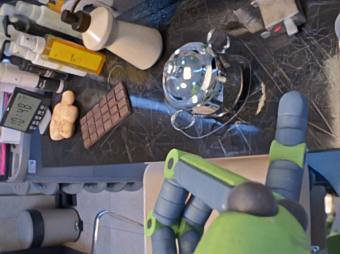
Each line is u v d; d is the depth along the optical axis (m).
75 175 1.206
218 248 0.090
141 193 1.799
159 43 0.490
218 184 0.113
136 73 0.550
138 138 0.527
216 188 0.113
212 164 0.132
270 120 0.364
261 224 0.092
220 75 0.347
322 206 1.082
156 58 0.496
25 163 0.927
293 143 0.146
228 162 0.816
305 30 0.343
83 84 0.678
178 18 0.492
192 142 0.443
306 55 0.340
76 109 0.658
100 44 0.427
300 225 0.103
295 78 0.347
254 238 0.090
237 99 0.375
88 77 0.666
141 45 0.471
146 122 0.517
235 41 0.410
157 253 0.147
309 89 0.334
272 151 0.150
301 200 0.693
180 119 0.464
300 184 0.141
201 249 0.094
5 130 0.924
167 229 0.157
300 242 0.097
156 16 0.531
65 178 1.166
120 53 0.472
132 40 0.460
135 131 0.534
